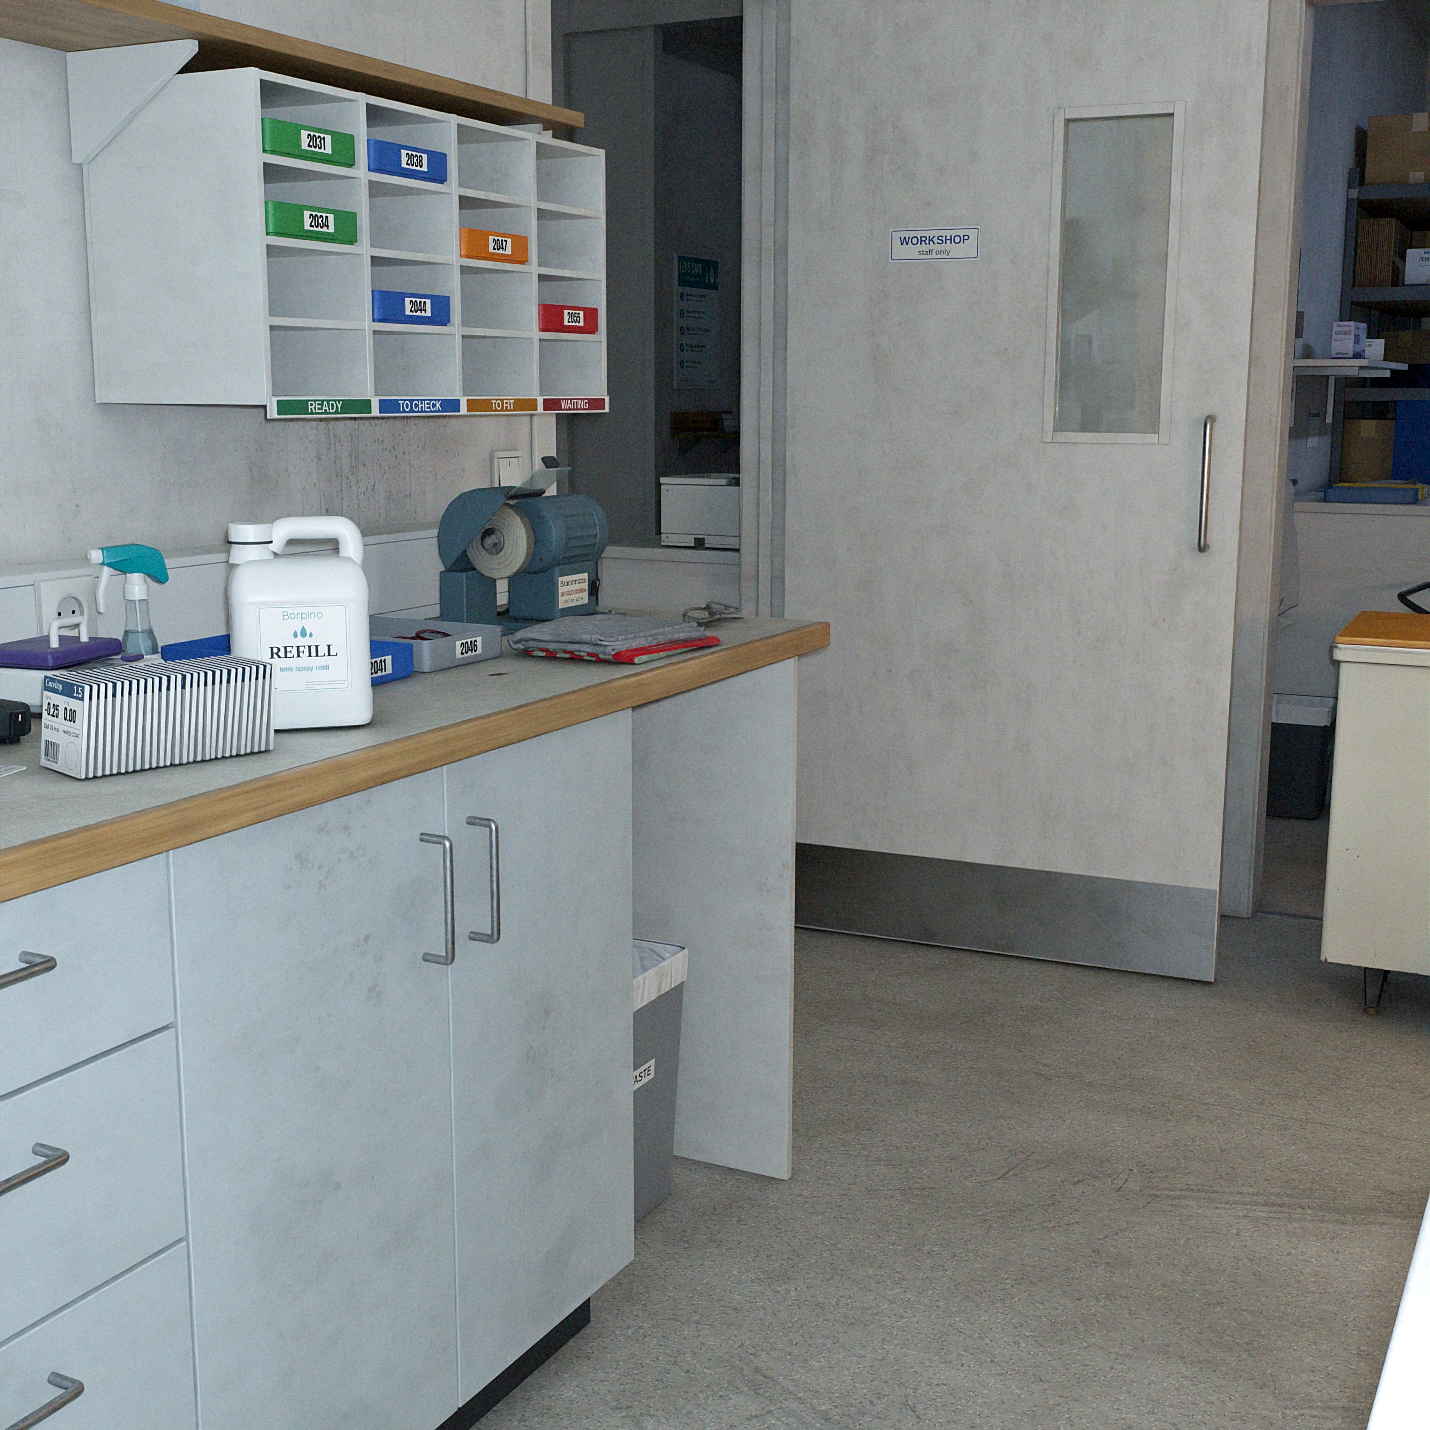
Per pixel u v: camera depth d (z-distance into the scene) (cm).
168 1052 154.8
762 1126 285.2
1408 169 608.9
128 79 208.6
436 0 275.2
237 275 207.8
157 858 151.6
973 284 375.8
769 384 402.4
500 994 201.3
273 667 170.1
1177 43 351.7
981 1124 306.7
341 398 220.3
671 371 813.0
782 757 273.2
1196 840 375.5
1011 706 387.3
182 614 224.0
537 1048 209.5
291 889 167.6
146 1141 153.3
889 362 386.0
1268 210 400.1
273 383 232.3
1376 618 368.1
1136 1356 233.3
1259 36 345.4
